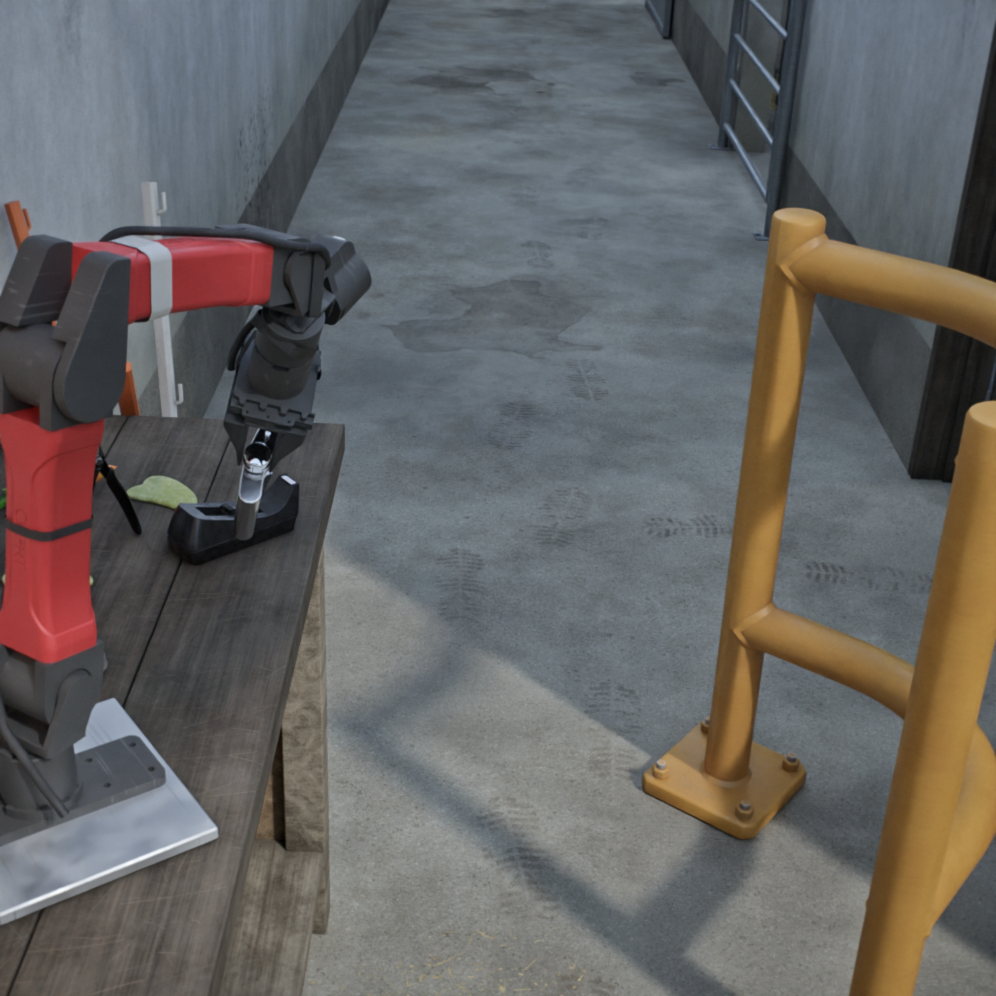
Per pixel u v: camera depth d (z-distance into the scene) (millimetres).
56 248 1079
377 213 5703
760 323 2207
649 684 2915
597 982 2210
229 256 1186
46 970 1070
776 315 2173
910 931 1809
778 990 2210
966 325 1977
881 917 1817
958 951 2297
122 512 1692
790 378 2216
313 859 2181
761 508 2323
